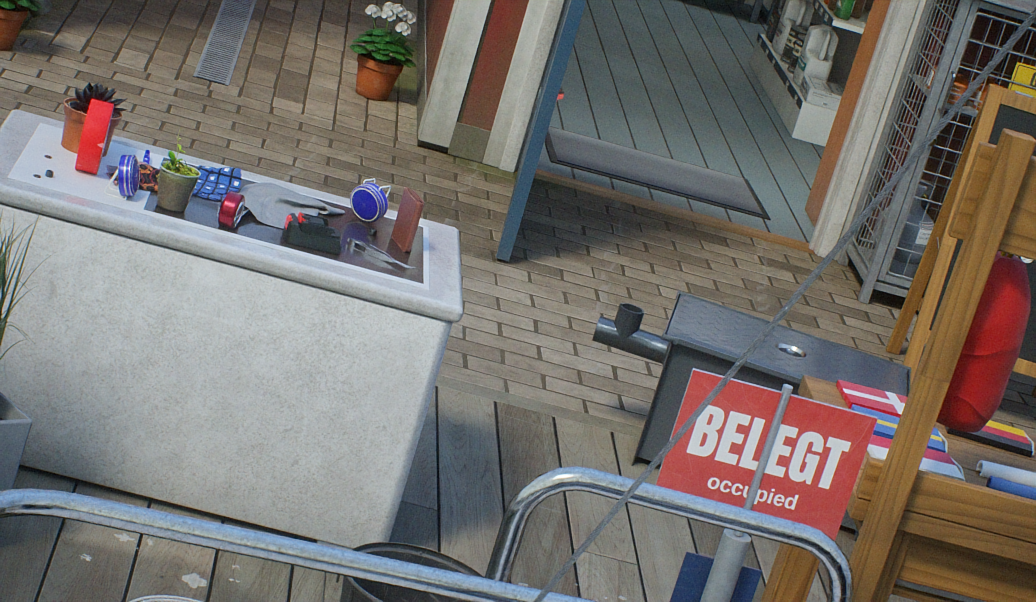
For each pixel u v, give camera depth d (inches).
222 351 179.07
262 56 328.10
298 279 177.36
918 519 137.55
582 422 227.75
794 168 358.16
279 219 185.34
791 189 344.63
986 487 137.73
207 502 182.84
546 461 215.35
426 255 188.00
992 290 134.93
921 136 290.94
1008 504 137.37
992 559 140.38
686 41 430.77
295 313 178.33
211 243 176.33
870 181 308.54
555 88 263.07
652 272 283.44
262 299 177.90
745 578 127.89
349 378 180.08
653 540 205.07
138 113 283.95
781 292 291.29
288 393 180.29
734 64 423.25
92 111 180.76
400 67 322.21
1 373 179.02
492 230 280.53
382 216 191.21
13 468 166.04
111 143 191.91
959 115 308.23
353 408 180.84
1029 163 131.01
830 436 124.47
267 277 177.41
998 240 131.09
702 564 127.55
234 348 179.02
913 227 299.99
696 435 124.20
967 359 135.57
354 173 286.15
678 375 218.57
